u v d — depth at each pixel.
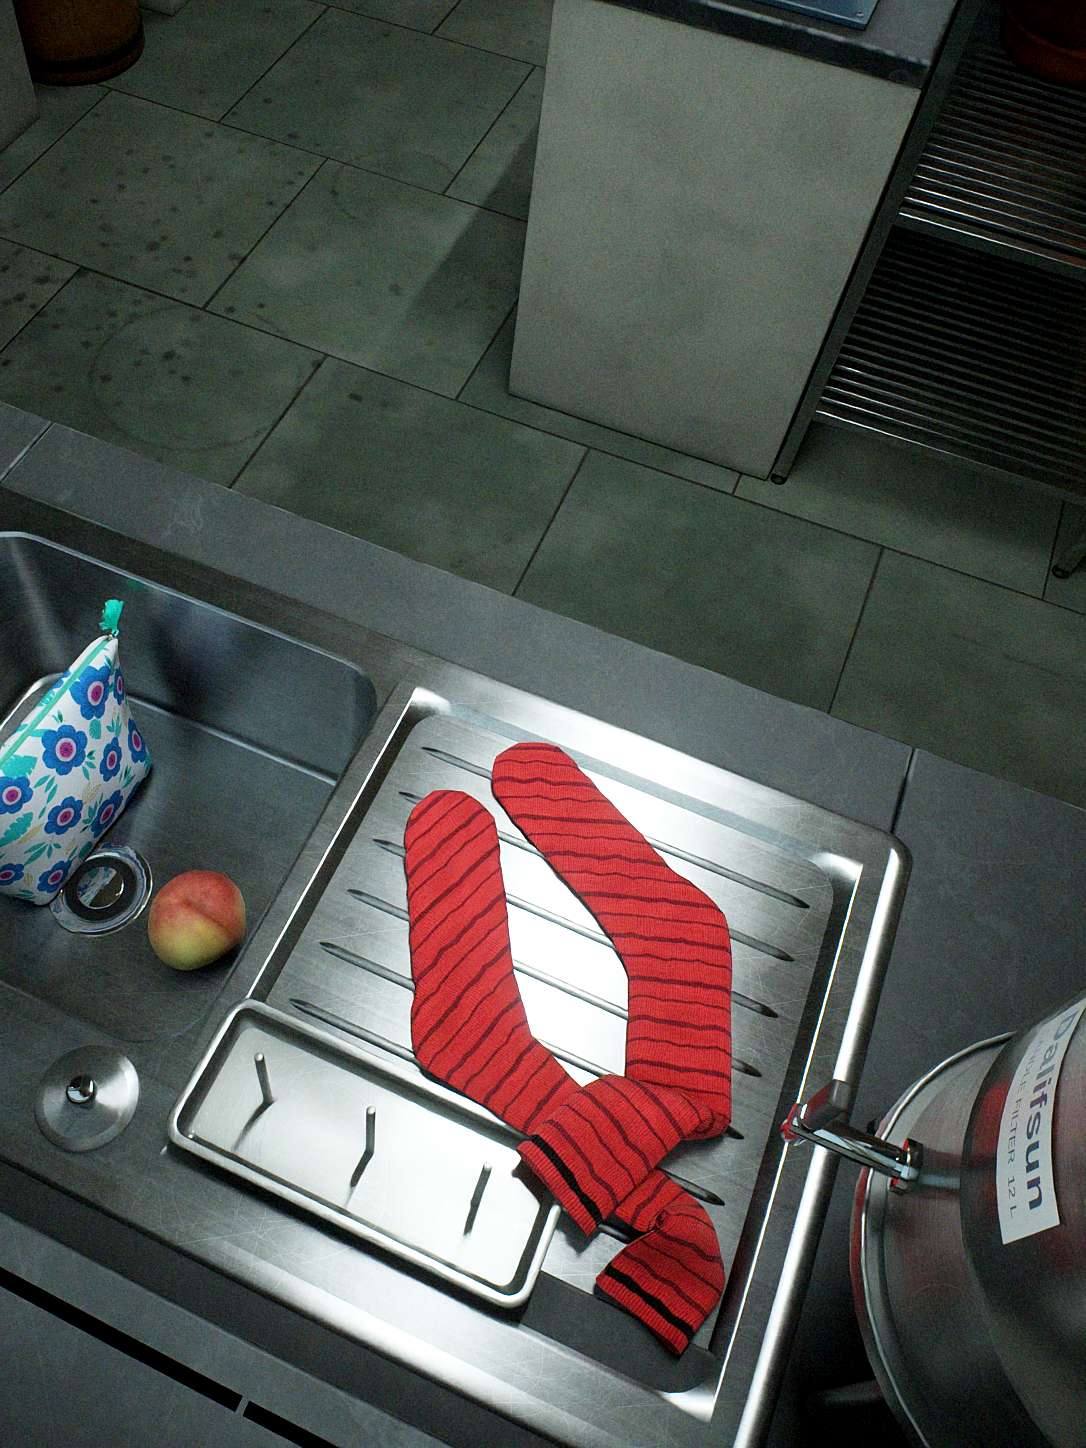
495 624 1.042
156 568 1.055
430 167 2.772
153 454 2.262
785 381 2.098
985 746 1.993
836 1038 0.857
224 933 1.028
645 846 0.927
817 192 1.814
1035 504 2.290
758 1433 0.722
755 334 2.049
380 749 0.966
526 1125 0.790
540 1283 0.766
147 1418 0.464
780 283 1.956
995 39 2.059
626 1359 0.745
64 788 1.038
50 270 2.523
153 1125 0.804
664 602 2.127
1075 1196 0.443
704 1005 0.861
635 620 2.103
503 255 2.618
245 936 1.086
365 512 2.210
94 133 2.782
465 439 2.320
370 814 0.941
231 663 1.092
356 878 0.912
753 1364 0.744
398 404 2.363
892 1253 0.606
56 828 1.047
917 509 2.271
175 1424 0.463
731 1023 0.865
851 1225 0.643
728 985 0.871
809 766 0.979
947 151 1.878
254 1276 0.757
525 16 3.132
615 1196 0.772
